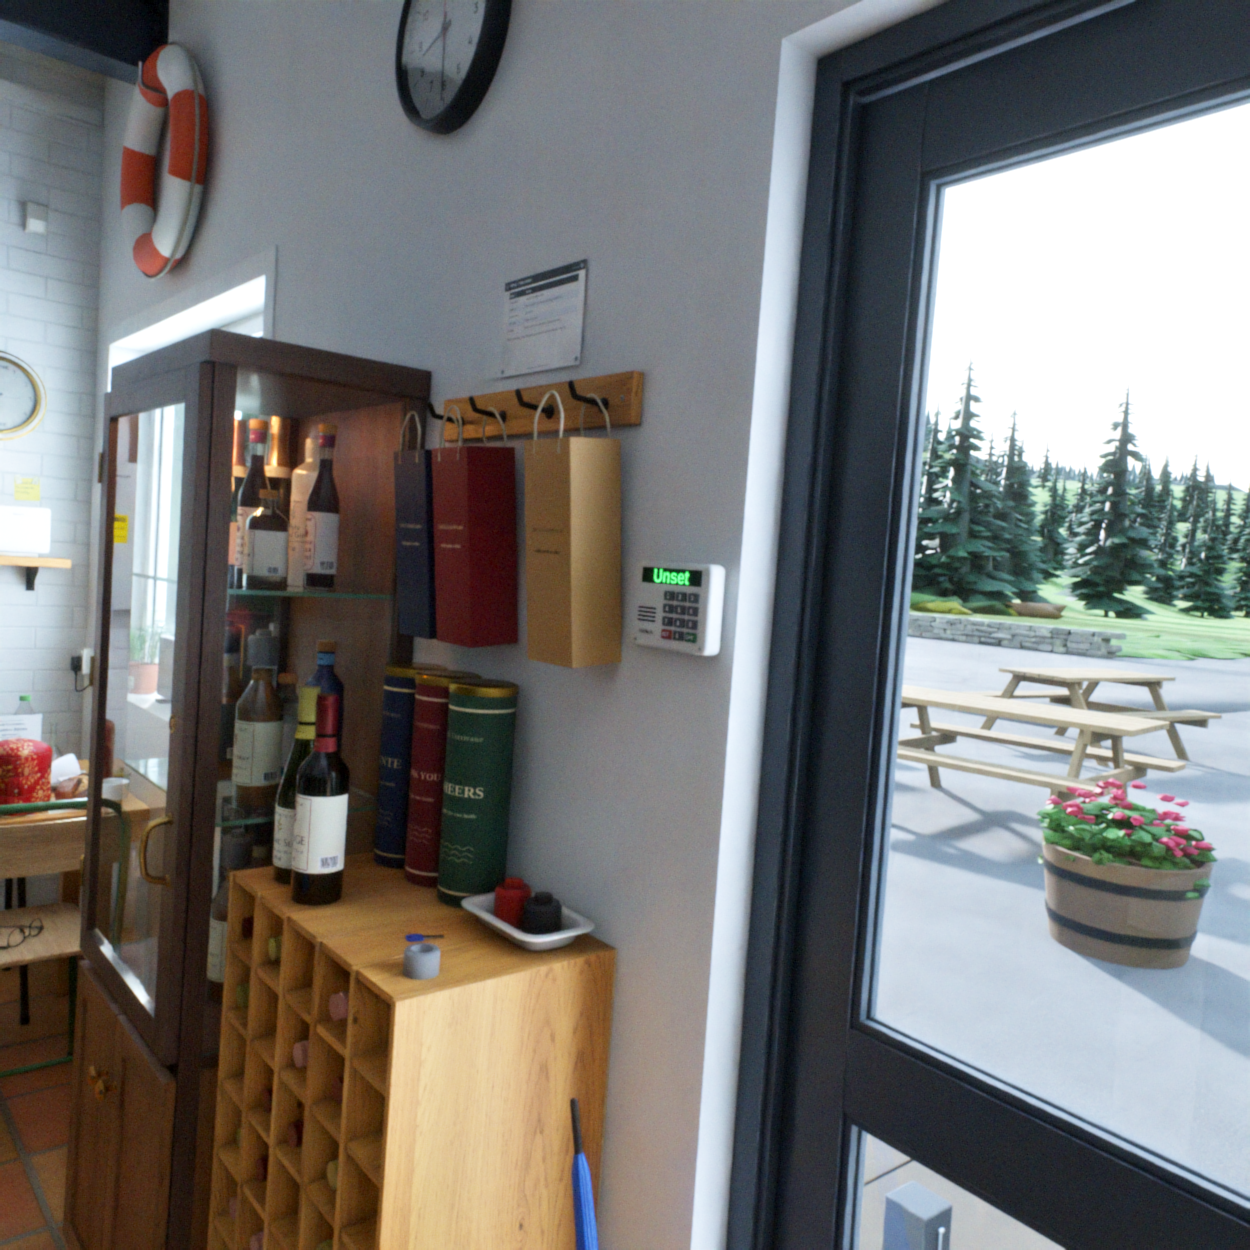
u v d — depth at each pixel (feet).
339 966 4.531
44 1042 9.893
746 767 4.188
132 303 10.944
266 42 8.089
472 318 5.672
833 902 4.057
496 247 5.496
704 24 4.296
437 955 4.170
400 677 5.484
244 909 5.335
